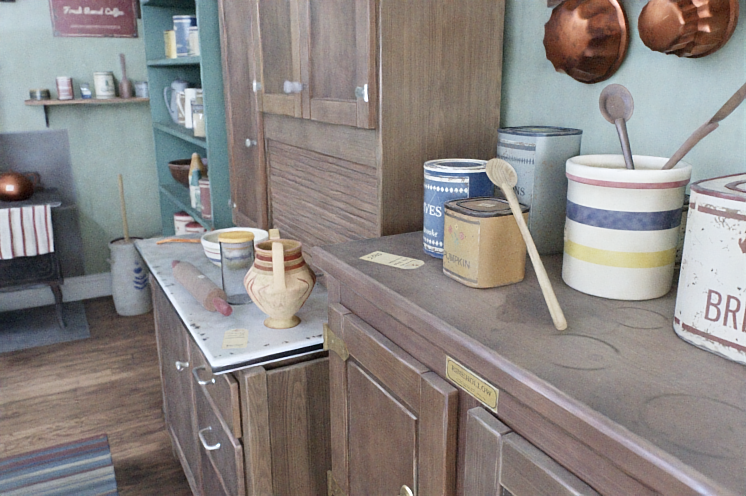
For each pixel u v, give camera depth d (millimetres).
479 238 844
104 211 3868
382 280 903
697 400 571
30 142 3588
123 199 3557
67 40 3560
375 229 1311
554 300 738
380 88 1204
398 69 1212
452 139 1309
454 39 1255
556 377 616
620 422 537
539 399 603
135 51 3740
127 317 3622
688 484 466
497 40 1304
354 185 1371
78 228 3816
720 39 916
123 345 3252
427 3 1208
